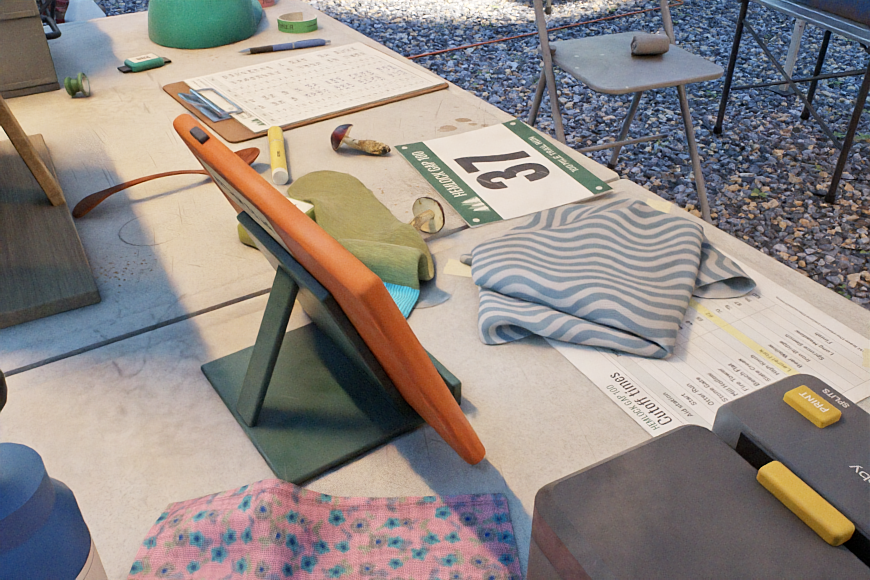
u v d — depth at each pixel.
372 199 0.783
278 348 0.504
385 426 0.523
